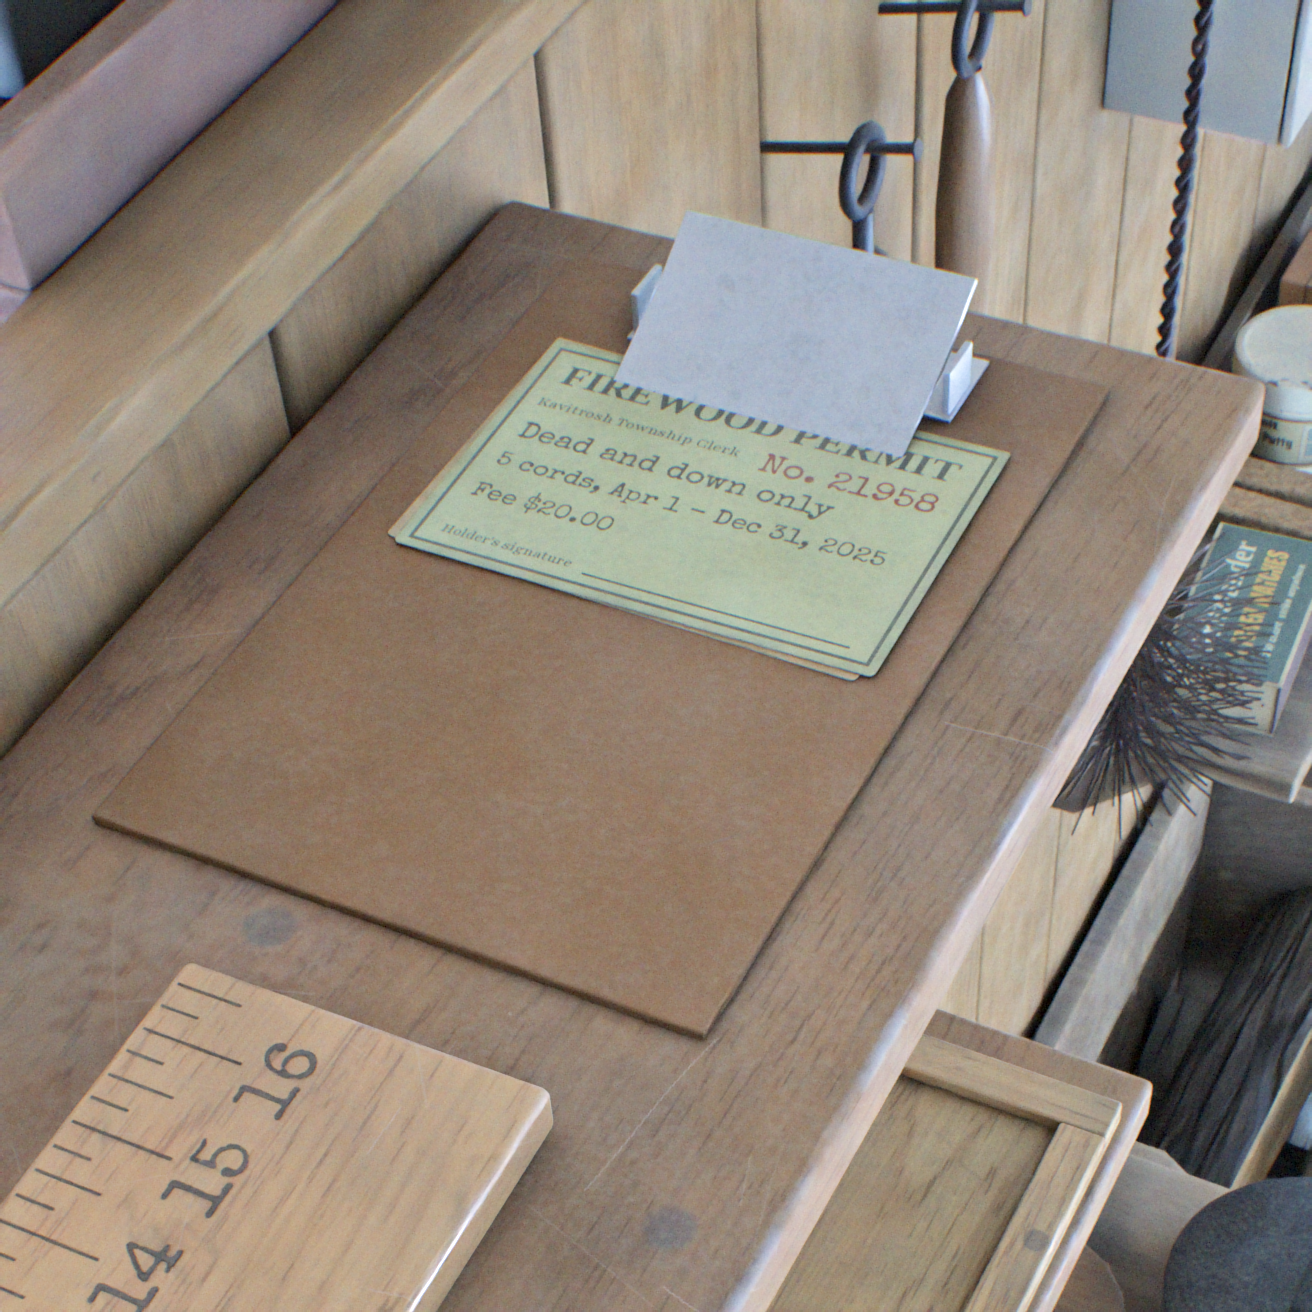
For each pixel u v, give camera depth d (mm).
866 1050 489
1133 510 583
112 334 566
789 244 615
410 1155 466
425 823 531
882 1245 794
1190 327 1459
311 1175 464
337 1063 480
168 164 609
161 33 589
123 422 552
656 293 624
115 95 581
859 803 530
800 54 828
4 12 608
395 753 544
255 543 596
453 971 509
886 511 582
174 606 584
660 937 507
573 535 584
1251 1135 1795
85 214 586
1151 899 1849
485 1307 458
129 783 544
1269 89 1107
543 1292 459
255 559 592
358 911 517
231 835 532
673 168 768
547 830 527
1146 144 1243
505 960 506
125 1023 506
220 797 540
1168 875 1882
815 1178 474
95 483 551
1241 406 604
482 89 643
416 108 619
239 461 607
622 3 703
